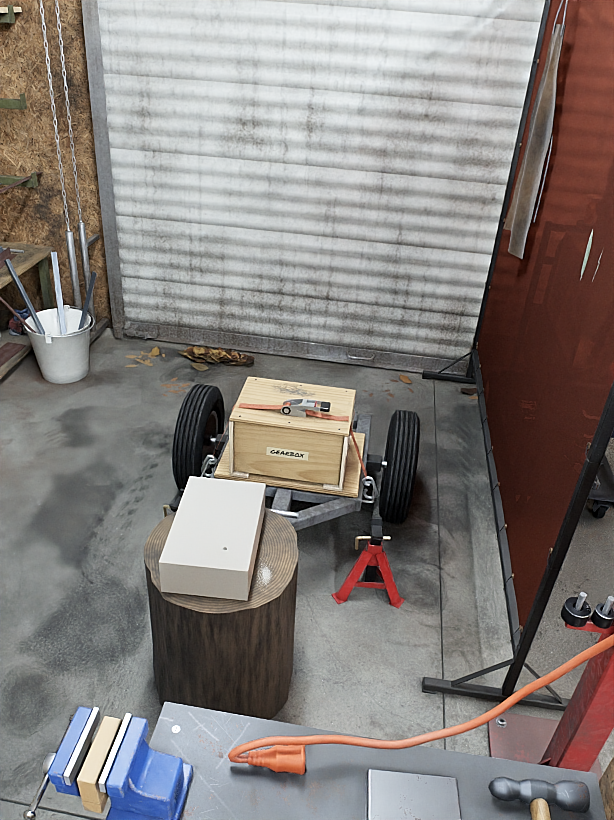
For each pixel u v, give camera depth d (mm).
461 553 2276
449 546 2302
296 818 704
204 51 2732
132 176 3057
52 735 1640
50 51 2854
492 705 1787
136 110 2897
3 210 3285
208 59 2751
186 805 708
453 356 3298
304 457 2030
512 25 2530
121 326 3405
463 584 2156
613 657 1255
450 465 2701
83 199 3195
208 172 3000
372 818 687
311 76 2731
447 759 769
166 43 2746
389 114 2761
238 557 1446
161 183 3054
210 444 2411
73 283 3100
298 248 3126
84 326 3120
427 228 2986
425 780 725
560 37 1923
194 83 2814
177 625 1477
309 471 2056
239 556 1448
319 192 2976
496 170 2821
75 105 2963
